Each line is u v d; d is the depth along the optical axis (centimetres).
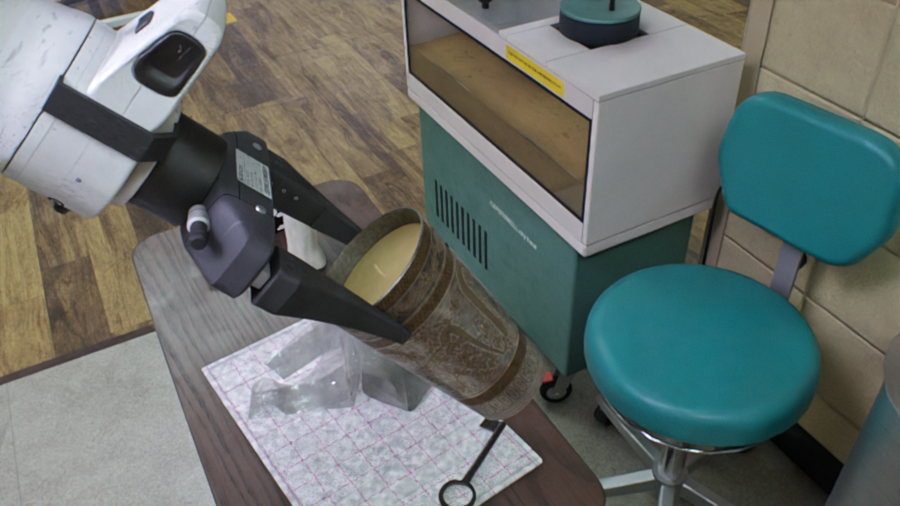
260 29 382.5
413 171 276.6
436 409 93.9
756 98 129.9
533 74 148.3
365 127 302.3
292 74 341.3
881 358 145.4
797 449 174.5
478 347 47.7
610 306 138.6
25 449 185.5
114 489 176.1
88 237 252.3
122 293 229.9
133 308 224.5
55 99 33.2
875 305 142.9
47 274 238.0
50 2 35.4
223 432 92.5
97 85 34.1
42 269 240.0
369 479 86.3
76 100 33.4
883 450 94.4
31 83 33.2
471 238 204.4
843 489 106.3
